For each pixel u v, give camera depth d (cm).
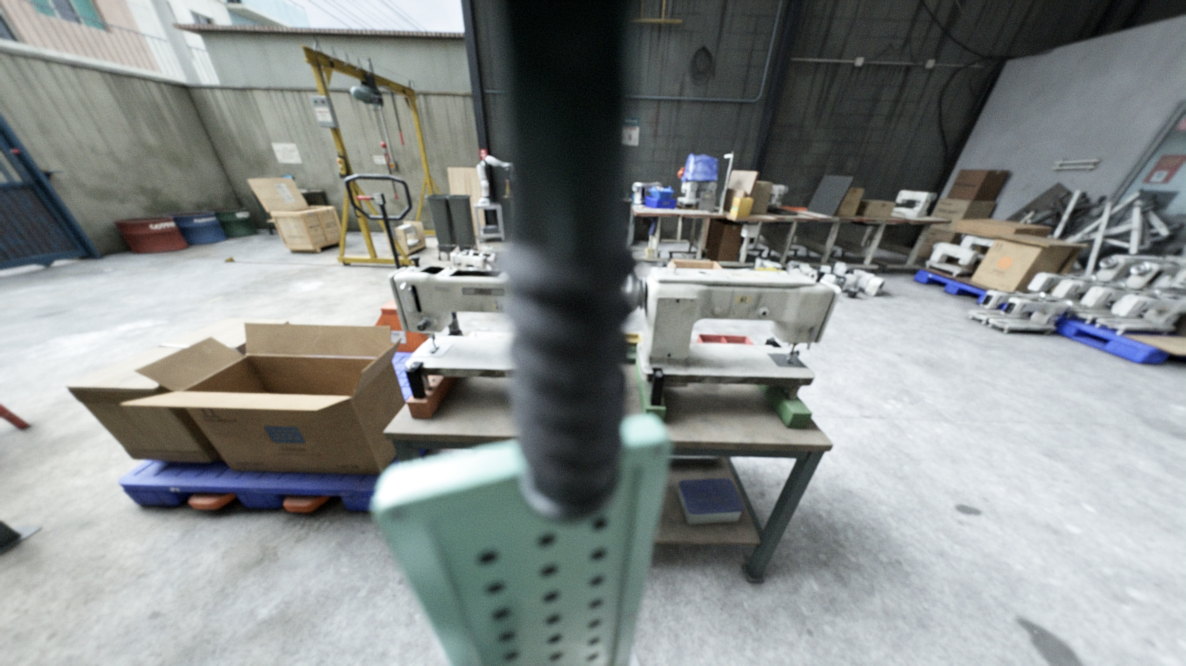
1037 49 524.1
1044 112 474.4
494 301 83.8
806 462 92.0
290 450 134.0
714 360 95.2
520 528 13.6
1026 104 494.7
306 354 144.7
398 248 447.5
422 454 167.8
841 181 448.2
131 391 119.8
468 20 504.0
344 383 151.2
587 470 9.4
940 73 539.9
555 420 8.2
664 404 90.6
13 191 393.9
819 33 517.8
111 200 478.5
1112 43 412.8
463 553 13.2
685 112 569.4
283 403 111.5
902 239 668.4
